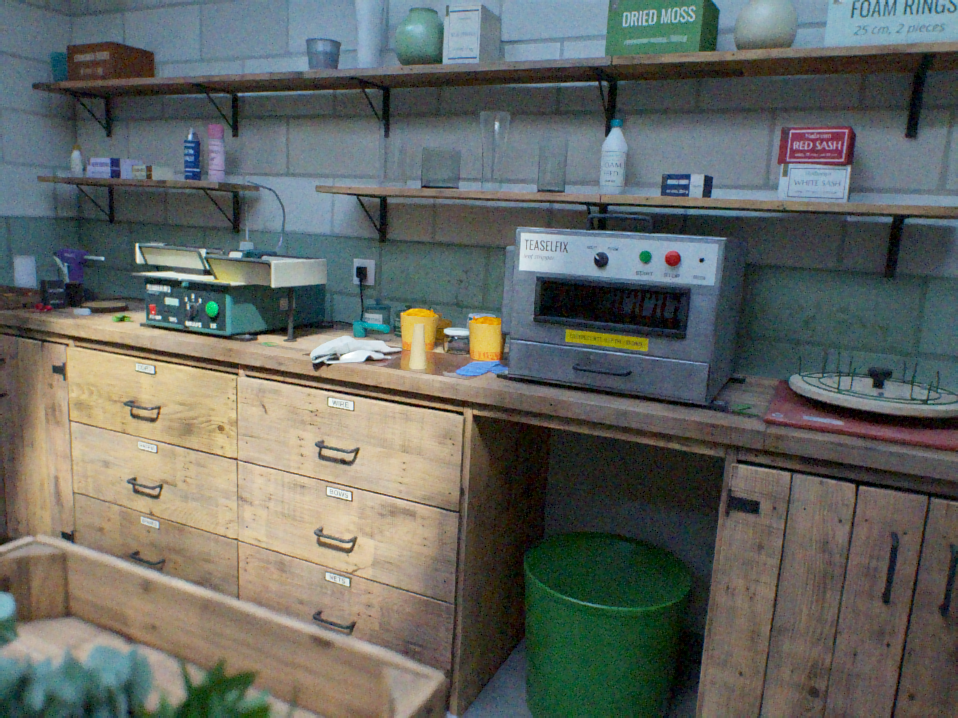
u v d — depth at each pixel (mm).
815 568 1438
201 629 579
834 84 1847
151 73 2733
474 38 2029
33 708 424
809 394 1555
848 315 1907
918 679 1387
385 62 2377
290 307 2131
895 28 1601
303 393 1922
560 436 2271
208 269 2257
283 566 2040
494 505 1940
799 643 1471
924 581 1358
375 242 2491
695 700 2041
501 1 2185
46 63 2891
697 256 1539
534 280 1703
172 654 604
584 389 1722
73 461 2366
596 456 2230
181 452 2148
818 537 1427
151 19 2774
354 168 2484
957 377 1823
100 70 2632
